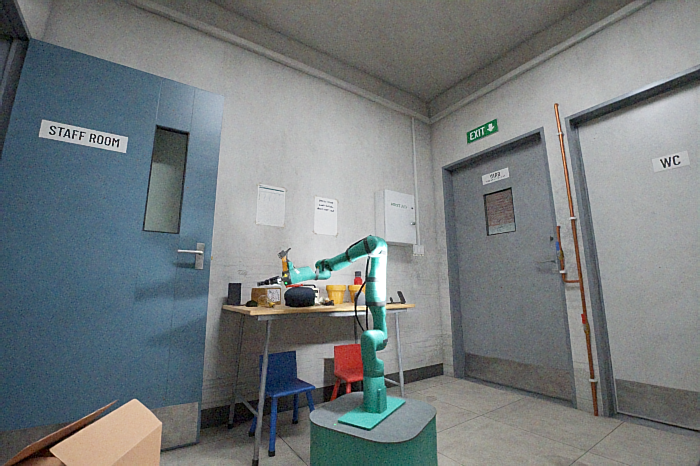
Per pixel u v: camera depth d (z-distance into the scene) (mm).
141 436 1052
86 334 1427
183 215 1745
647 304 1883
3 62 1429
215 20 2233
